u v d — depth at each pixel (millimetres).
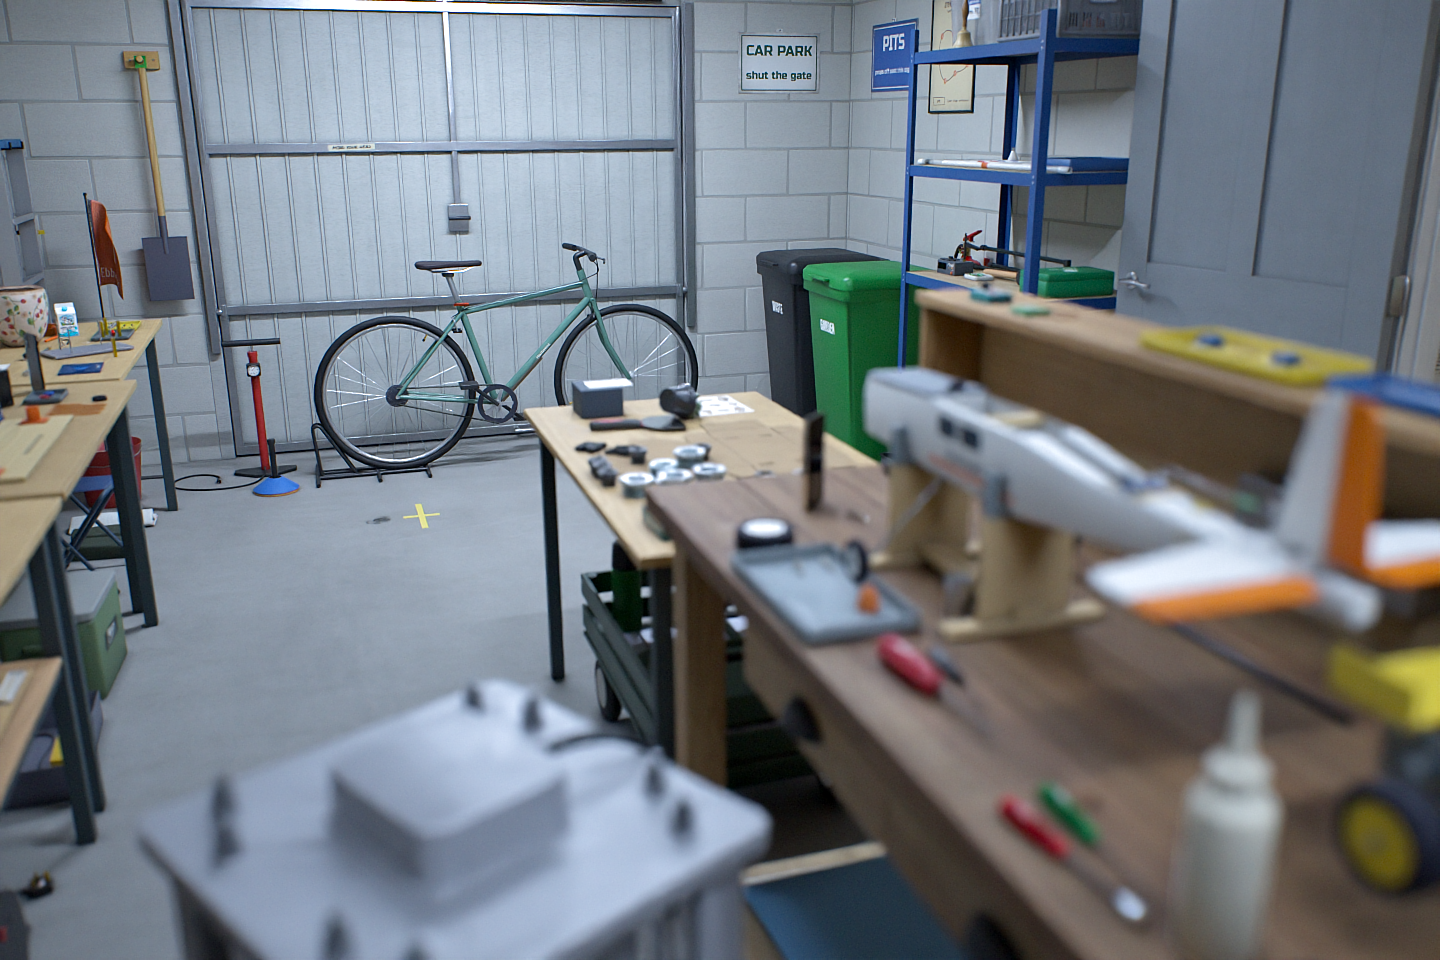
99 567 4235
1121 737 1189
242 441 5606
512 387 5441
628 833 1126
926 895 1218
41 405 3259
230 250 5392
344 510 4843
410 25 5370
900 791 1160
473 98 5535
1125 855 998
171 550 4400
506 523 4675
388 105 5431
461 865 1047
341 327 5629
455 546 4424
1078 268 4084
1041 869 980
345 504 4920
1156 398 1684
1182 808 1066
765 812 2710
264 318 5514
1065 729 1205
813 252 5711
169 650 3563
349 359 5679
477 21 5451
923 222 5445
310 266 5514
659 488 2005
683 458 2608
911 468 1617
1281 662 1351
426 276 5685
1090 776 1119
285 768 1244
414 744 1171
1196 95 3478
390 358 5736
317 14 5243
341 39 5299
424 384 5819
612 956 1104
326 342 5626
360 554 4348
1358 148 3052
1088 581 1591
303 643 3606
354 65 5343
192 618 3793
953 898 1162
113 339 3915
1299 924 912
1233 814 831
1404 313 3069
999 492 1381
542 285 5866
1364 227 3052
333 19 5268
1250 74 3293
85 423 3059
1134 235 3742
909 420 1592
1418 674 903
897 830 1271
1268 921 915
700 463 2620
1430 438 1131
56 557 2550
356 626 3725
